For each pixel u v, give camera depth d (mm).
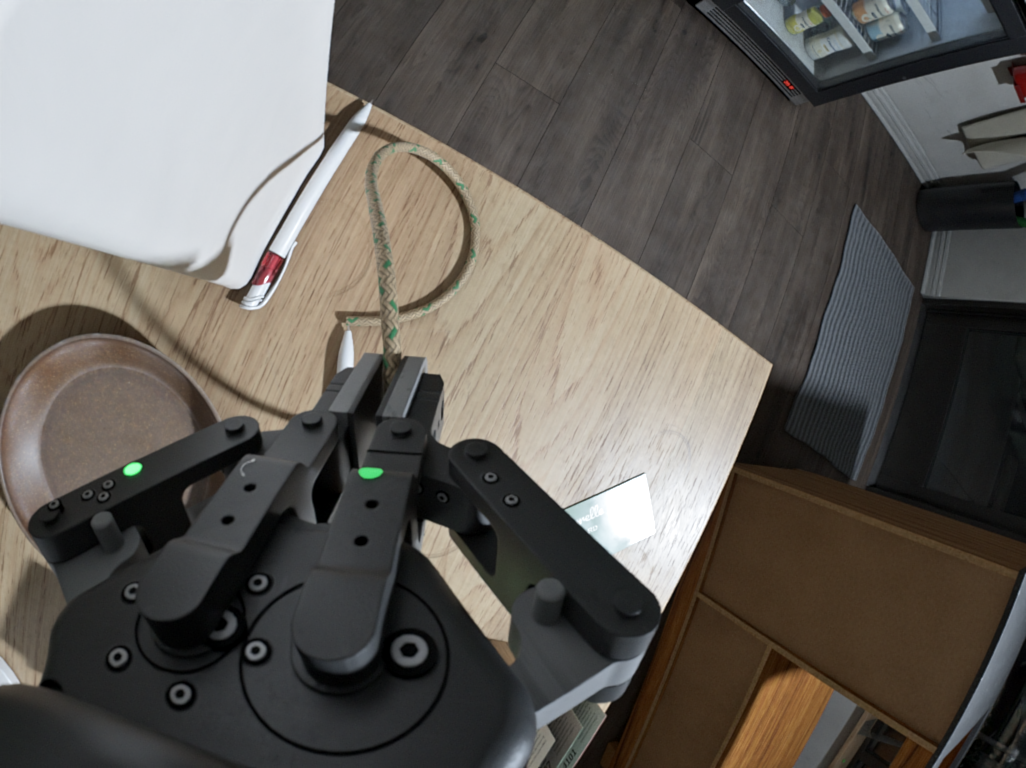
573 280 325
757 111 1320
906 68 921
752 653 1085
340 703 59
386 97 947
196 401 239
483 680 65
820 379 1559
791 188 1408
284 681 60
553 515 95
